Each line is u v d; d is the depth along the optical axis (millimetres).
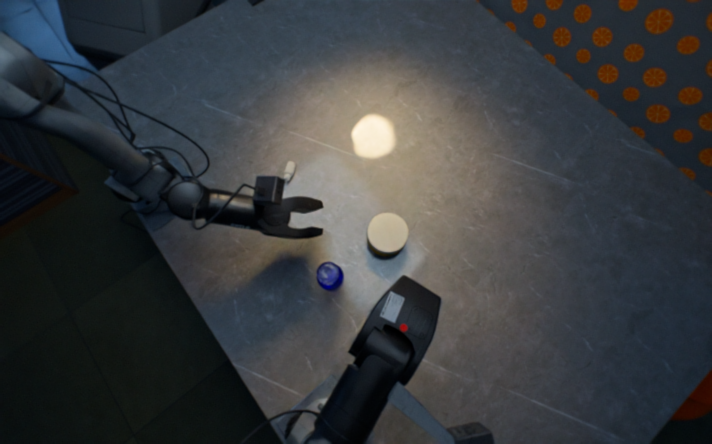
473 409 680
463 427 389
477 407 681
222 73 930
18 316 1459
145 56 946
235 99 904
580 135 875
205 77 925
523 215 807
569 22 841
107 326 1448
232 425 1337
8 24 1956
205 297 745
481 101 906
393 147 862
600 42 812
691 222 804
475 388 691
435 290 752
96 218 1597
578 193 825
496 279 760
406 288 443
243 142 864
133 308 1472
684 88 734
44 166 1503
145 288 1498
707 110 726
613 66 822
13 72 361
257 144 862
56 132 401
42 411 1348
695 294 752
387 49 958
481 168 845
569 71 919
